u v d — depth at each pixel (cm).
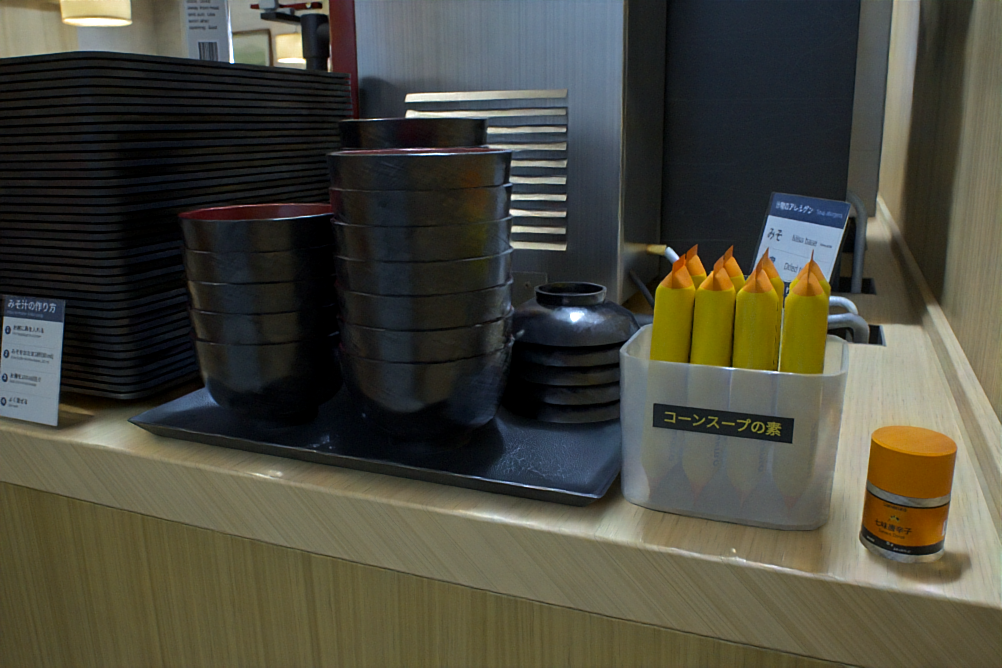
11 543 60.6
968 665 35.4
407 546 45.8
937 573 37.0
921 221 108.4
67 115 55.8
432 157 44.0
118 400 61.3
